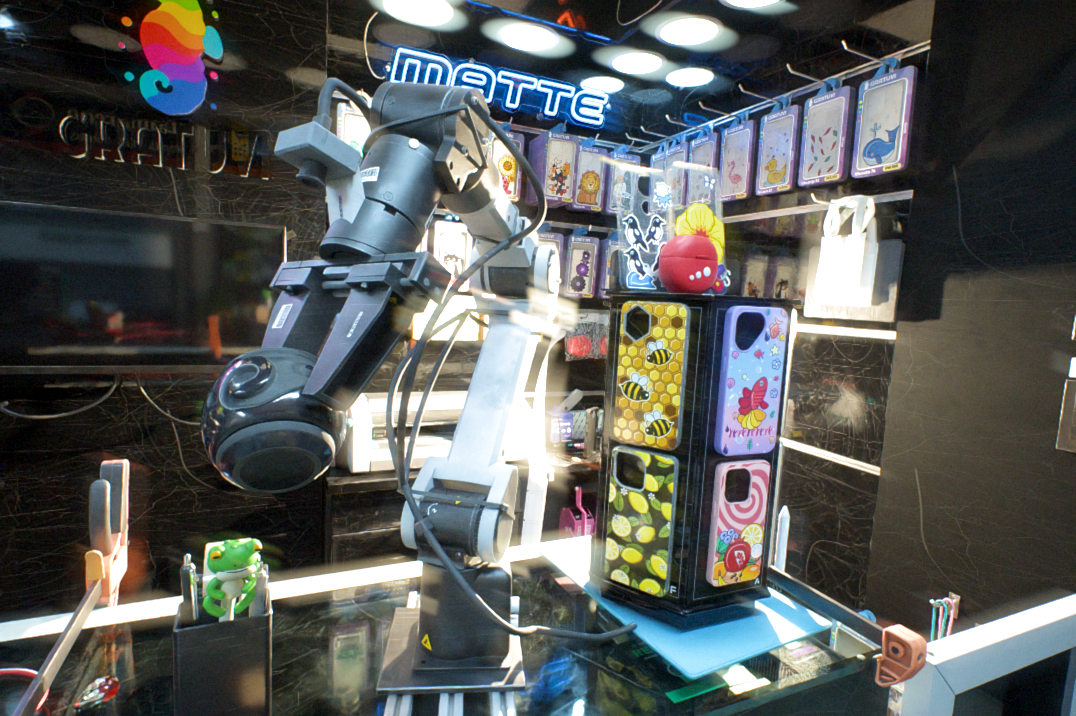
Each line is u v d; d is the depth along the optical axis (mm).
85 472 1271
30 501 1236
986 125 1029
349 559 1463
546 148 1710
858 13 1255
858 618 632
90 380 1255
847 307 1254
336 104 1586
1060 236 932
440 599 520
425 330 451
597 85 1907
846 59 1281
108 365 1208
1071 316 919
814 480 1355
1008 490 997
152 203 1264
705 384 593
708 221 719
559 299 1942
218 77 1288
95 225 1150
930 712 665
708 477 609
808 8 1373
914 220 1144
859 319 1237
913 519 1145
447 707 479
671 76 1846
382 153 380
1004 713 758
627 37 1665
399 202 371
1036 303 961
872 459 1224
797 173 1401
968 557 1054
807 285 1350
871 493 1226
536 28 1632
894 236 1181
